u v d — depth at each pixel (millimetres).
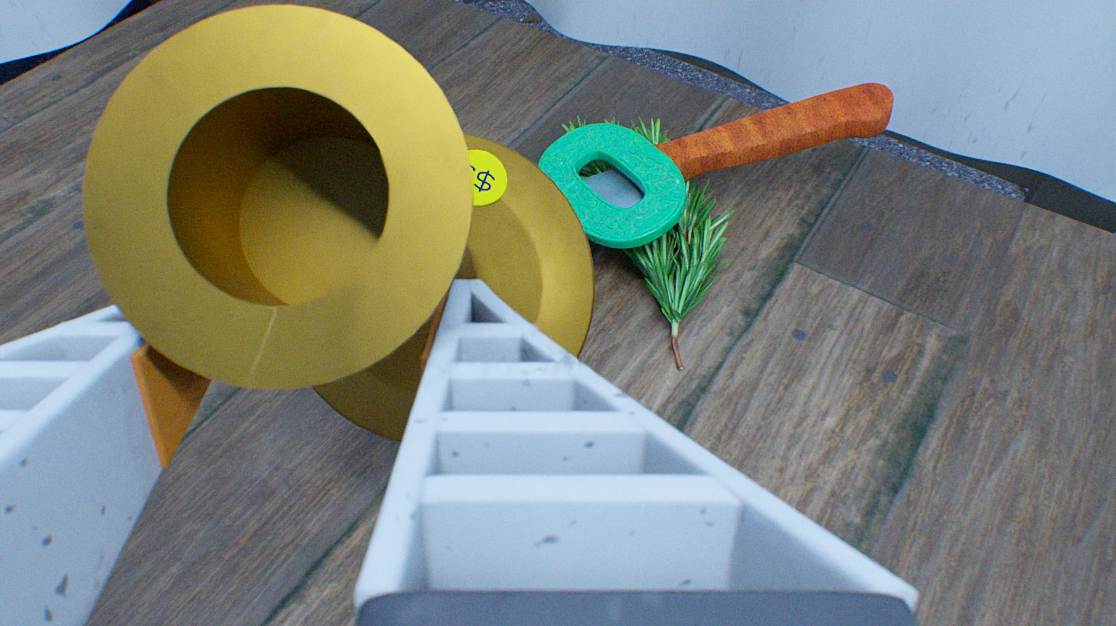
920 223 430
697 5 509
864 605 56
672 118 491
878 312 391
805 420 352
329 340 89
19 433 76
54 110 502
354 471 338
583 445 78
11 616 73
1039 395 359
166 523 323
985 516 322
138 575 310
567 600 56
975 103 442
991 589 303
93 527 86
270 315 89
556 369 89
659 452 76
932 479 333
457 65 530
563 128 486
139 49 545
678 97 505
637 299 397
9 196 451
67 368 89
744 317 389
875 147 1586
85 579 85
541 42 546
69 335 98
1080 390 361
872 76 464
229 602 303
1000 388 362
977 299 396
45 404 81
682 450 74
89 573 86
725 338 381
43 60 1810
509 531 69
